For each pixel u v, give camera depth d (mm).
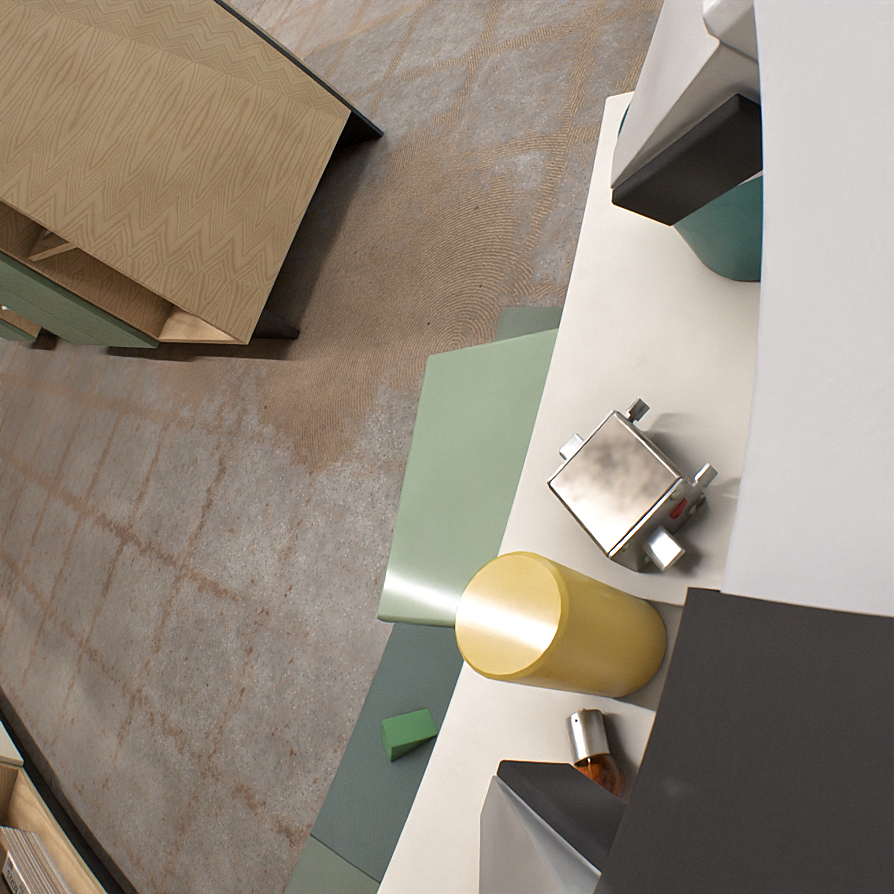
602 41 1264
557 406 367
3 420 2869
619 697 272
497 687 315
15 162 1127
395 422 1208
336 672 1045
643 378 337
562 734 280
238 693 1167
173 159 1326
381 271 1422
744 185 259
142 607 1491
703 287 333
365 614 1062
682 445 307
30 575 2001
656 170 68
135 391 1980
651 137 66
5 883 1038
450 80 1568
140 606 1498
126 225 1271
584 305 383
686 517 287
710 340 319
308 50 2254
